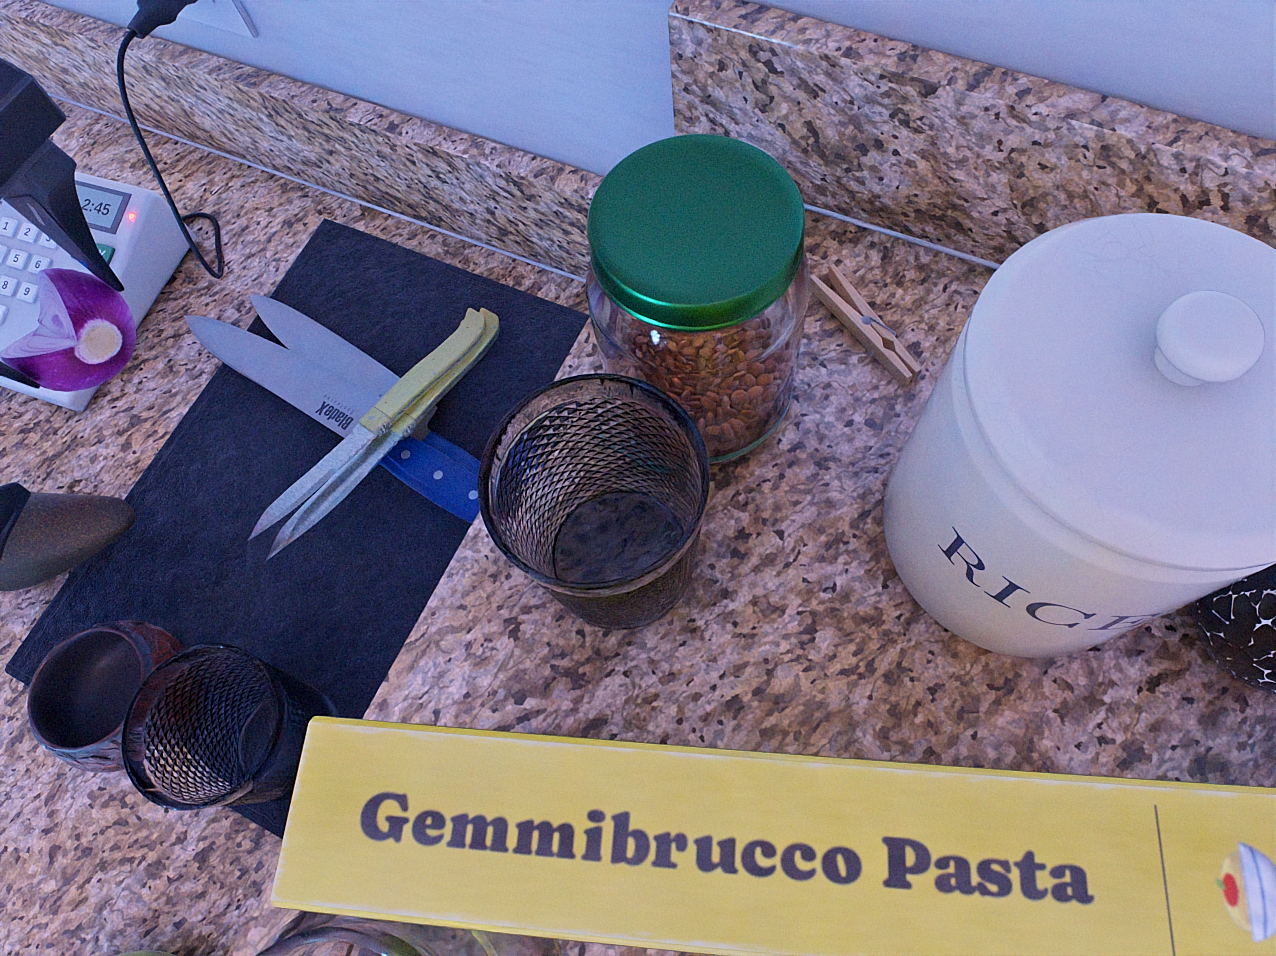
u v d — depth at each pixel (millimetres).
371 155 610
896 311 426
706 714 355
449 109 558
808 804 165
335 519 567
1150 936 151
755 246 289
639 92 467
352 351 610
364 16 512
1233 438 228
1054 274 253
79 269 617
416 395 555
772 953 155
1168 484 224
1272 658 294
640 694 361
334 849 168
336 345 614
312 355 613
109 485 595
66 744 490
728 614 372
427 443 569
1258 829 157
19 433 618
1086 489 226
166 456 596
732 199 298
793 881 160
